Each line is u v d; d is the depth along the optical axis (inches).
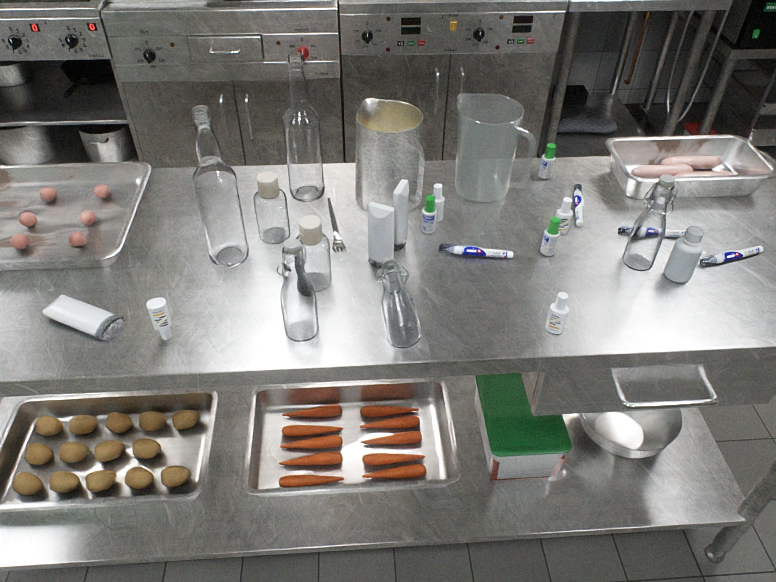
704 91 131.46
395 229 46.28
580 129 113.66
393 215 42.93
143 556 57.51
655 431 66.73
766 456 76.08
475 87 95.95
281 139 99.63
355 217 50.76
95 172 53.32
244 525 59.76
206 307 43.13
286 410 69.39
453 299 43.96
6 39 86.19
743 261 47.28
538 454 59.73
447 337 41.34
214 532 59.23
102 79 106.16
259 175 45.39
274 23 87.17
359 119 49.22
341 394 69.36
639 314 43.08
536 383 43.94
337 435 65.80
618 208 52.04
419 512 60.90
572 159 57.51
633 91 130.36
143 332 41.38
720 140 55.71
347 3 86.11
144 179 51.58
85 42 87.17
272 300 43.70
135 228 49.41
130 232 49.04
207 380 39.55
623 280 45.59
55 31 85.92
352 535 59.16
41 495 61.74
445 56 92.37
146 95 93.28
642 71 127.52
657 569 66.05
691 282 45.51
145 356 39.89
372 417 68.83
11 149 105.77
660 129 121.04
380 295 44.18
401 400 70.33
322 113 97.12
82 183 53.63
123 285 44.64
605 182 54.82
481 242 48.60
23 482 60.61
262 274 45.65
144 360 39.65
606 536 68.59
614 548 67.63
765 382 44.23
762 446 77.10
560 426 61.80
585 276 45.86
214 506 61.13
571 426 68.29
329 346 40.66
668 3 88.98
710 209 52.07
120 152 108.37
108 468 63.97
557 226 45.76
